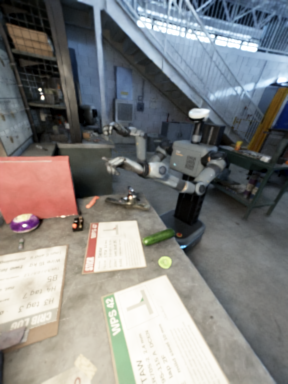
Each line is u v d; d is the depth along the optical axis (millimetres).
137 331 460
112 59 4418
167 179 840
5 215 769
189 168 1228
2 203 736
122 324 471
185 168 1251
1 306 493
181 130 4919
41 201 785
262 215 2365
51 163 709
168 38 4568
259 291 1369
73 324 466
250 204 2120
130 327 466
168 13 3432
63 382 382
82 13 3836
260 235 1977
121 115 4916
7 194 723
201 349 441
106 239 742
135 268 626
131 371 399
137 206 959
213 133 1222
